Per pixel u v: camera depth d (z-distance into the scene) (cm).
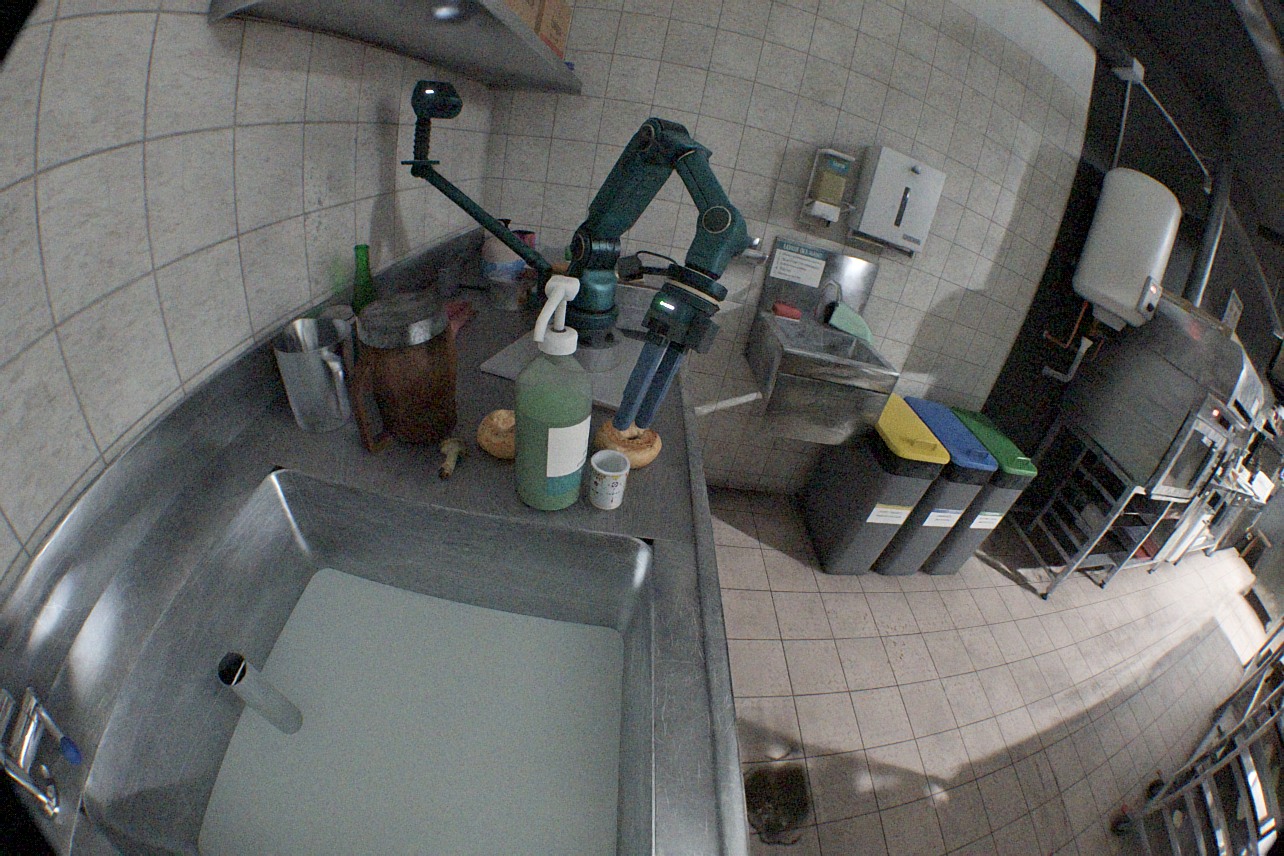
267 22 26.3
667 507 52.7
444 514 45.5
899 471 131.2
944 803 82.2
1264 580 125.6
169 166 22.9
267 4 21.7
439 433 53.9
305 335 50.7
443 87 58.5
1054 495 175.0
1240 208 91.4
